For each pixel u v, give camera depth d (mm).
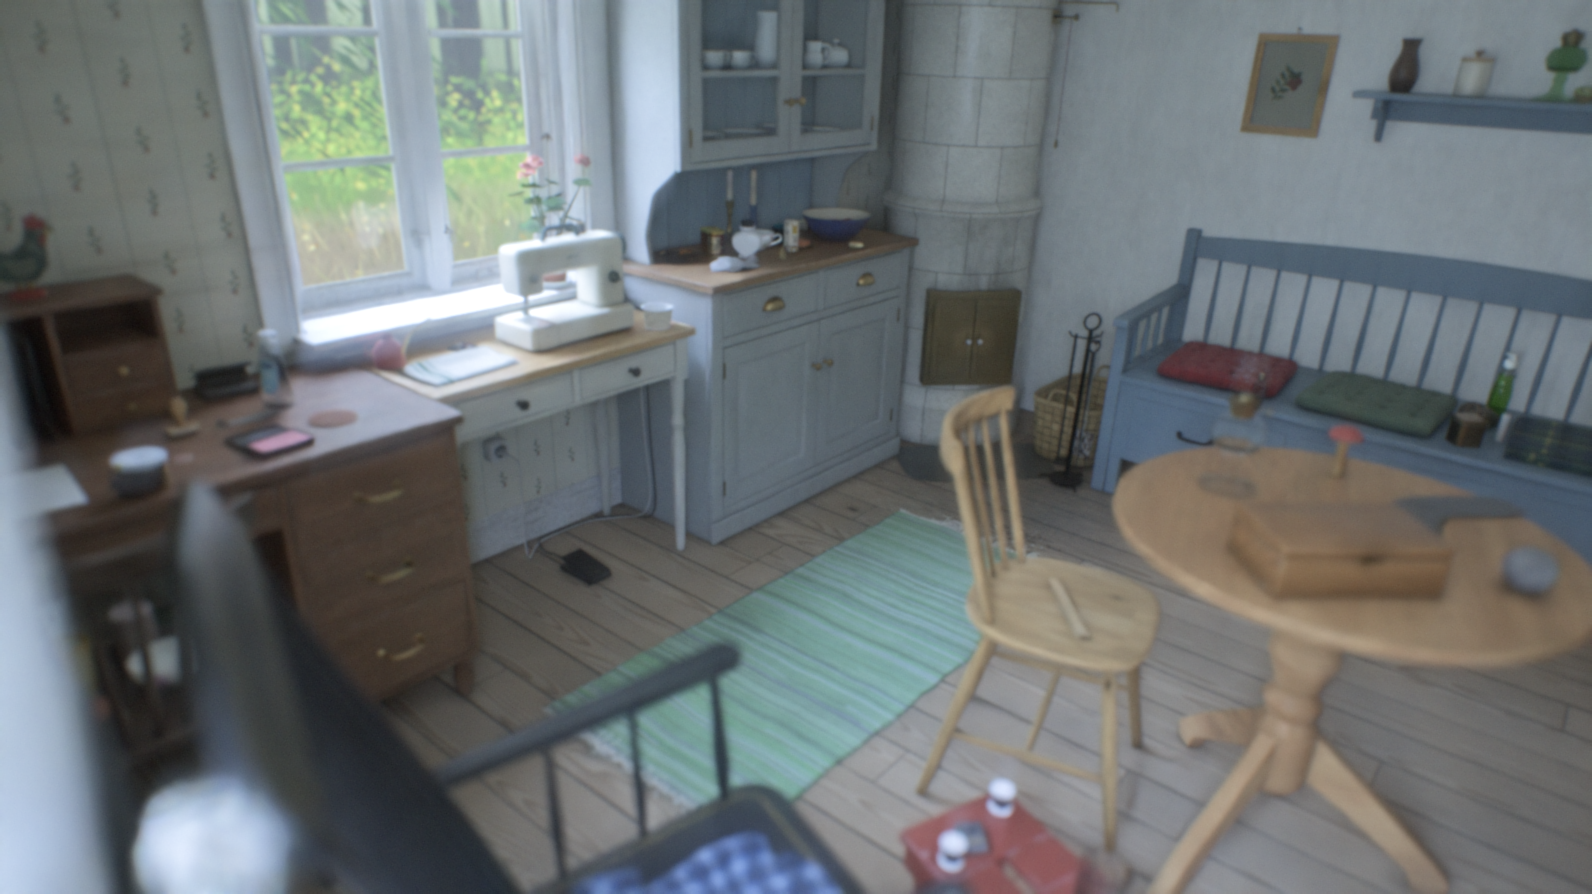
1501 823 2189
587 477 3389
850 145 3484
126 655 1826
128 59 2075
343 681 1157
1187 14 3616
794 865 1456
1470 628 1533
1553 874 2059
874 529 3379
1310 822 2174
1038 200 3907
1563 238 3108
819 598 2961
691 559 3164
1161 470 2060
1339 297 3522
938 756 2173
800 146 3285
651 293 3102
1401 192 3349
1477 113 3143
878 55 3467
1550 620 1562
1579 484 2750
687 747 2334
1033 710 2507
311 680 988
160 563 1479
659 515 3402
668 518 3375
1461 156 3215
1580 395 3194
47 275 2070
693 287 2944
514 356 2631
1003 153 3681
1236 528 1719
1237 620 2925
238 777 642
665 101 2869
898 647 2736
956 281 3846
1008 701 2538
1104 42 3832
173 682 1756
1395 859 1993
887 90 4068
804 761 2301
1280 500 1942
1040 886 1662
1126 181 3931
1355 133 3385
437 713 2430
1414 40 3119
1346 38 3324
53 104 2000
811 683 2576
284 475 1947
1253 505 1706
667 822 1547
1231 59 3565
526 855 2025
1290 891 1996
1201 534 1799
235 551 994
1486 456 2918
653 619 2839
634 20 2856
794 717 2446
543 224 2922
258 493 1930
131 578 1453
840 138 3432
